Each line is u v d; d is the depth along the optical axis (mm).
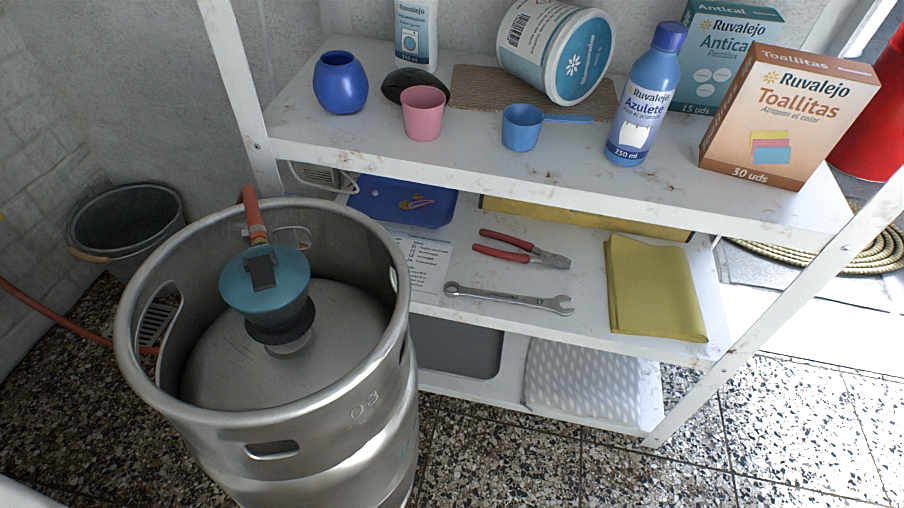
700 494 938
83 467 908
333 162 595
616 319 774
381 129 611
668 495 934
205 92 929
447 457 958
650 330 763
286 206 581
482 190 581
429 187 964
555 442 991
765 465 983
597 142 618
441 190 962
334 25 778
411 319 1095
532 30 613
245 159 1040
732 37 596
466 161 576
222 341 570
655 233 905
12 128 937
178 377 578
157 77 925
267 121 608
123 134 1058
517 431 1001
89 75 955
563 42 579
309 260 671
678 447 998
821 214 547
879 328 1235
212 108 954
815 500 943
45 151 1009
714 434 1021
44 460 913
